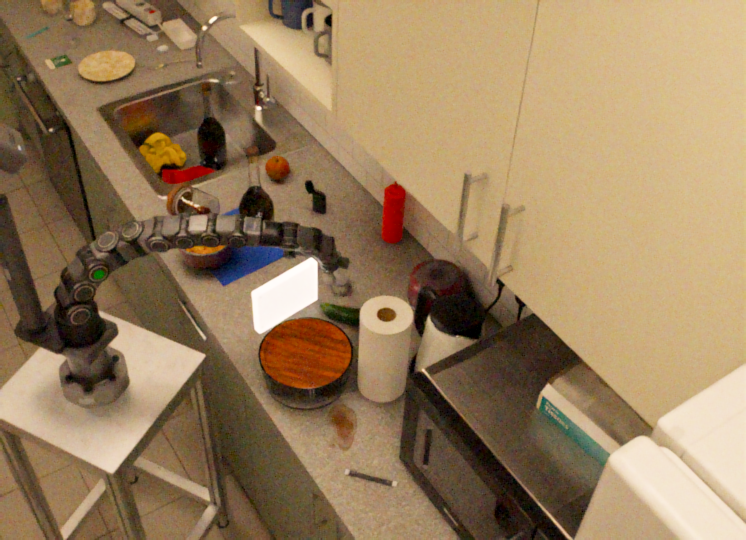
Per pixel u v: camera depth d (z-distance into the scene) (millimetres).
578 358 1697
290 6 1968
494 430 1569
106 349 2012
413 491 1805
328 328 1997
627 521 780
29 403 2049
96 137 2639
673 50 978
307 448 1872
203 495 2647
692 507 733
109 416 2033
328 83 1854
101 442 1981
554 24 1130
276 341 1964
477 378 1653
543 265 1351
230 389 2326
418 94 1475
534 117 1237
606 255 1214
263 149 2744
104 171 2521
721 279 1045
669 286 1127
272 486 2329
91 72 2886
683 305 1118
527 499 1472
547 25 1142
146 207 2413
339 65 1676
